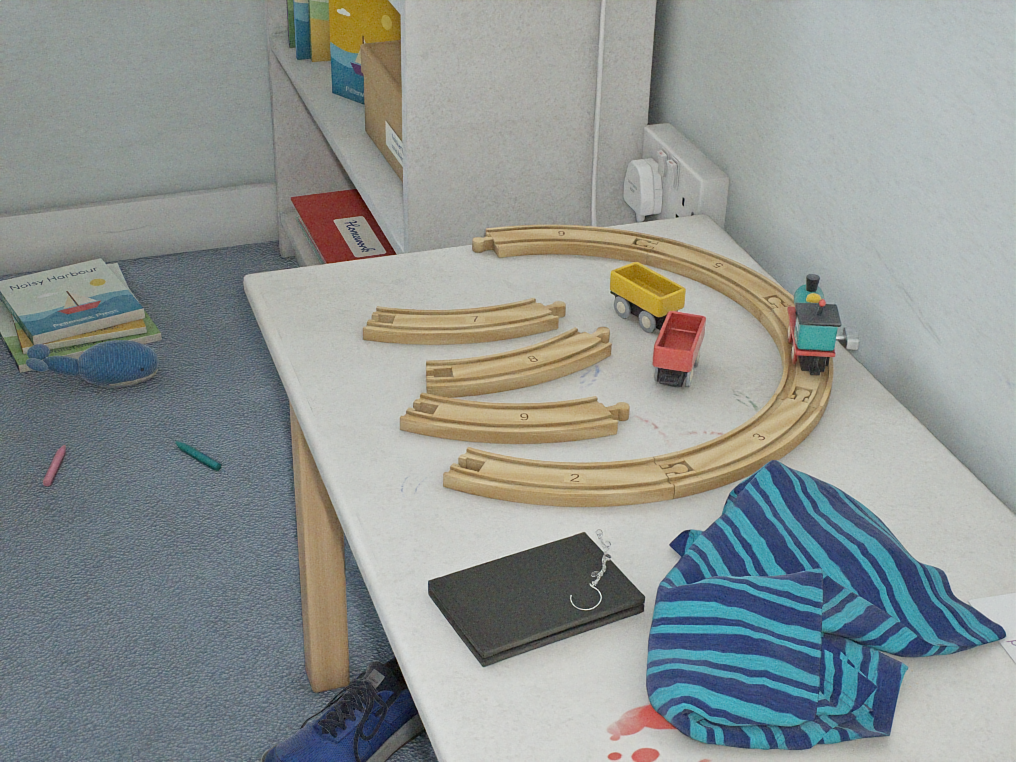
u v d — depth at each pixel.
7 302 2.231
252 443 2.003
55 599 1.731
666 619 0.977
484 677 0.970
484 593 1.020
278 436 2.019
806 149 1.391
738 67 1.492
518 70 1.593
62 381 2.120
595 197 1.685
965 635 1.006
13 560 1.788
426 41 1.544
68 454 1.972
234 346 2.211
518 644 0.982
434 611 1.022
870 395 1.265
